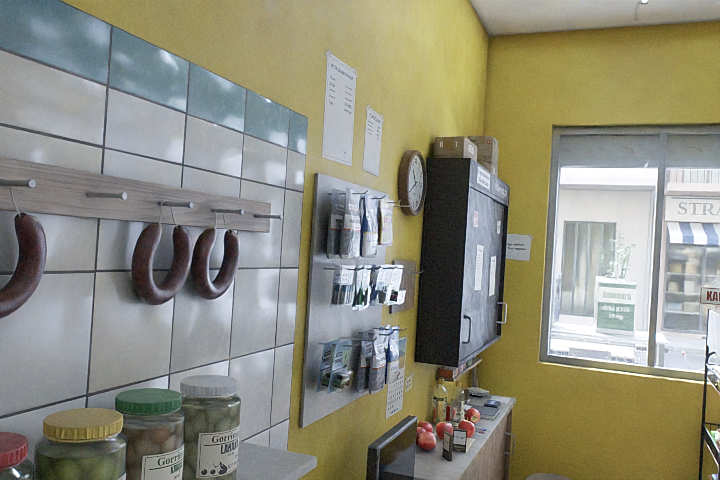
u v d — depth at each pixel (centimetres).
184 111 118.5
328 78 175.7
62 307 94.4
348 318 195.6
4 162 82.5
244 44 136.2
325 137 175.9
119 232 104.4
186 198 117.8
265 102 145.1
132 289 108.0
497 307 358.2
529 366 364.9
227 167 132.3
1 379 85.5
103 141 100.3
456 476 226.7
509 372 369.0
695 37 338.2
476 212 280.2
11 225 85.7
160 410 94.9
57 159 92.1
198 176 123.3
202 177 124.6
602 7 327.5
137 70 106.3
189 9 118.5
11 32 84.1
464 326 269.7
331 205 171.5
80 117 95.6
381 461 185.3
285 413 162.3
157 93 111.2
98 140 99.2
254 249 144.0
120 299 105.5
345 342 174.9
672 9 324.5
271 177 149.4
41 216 90.1
